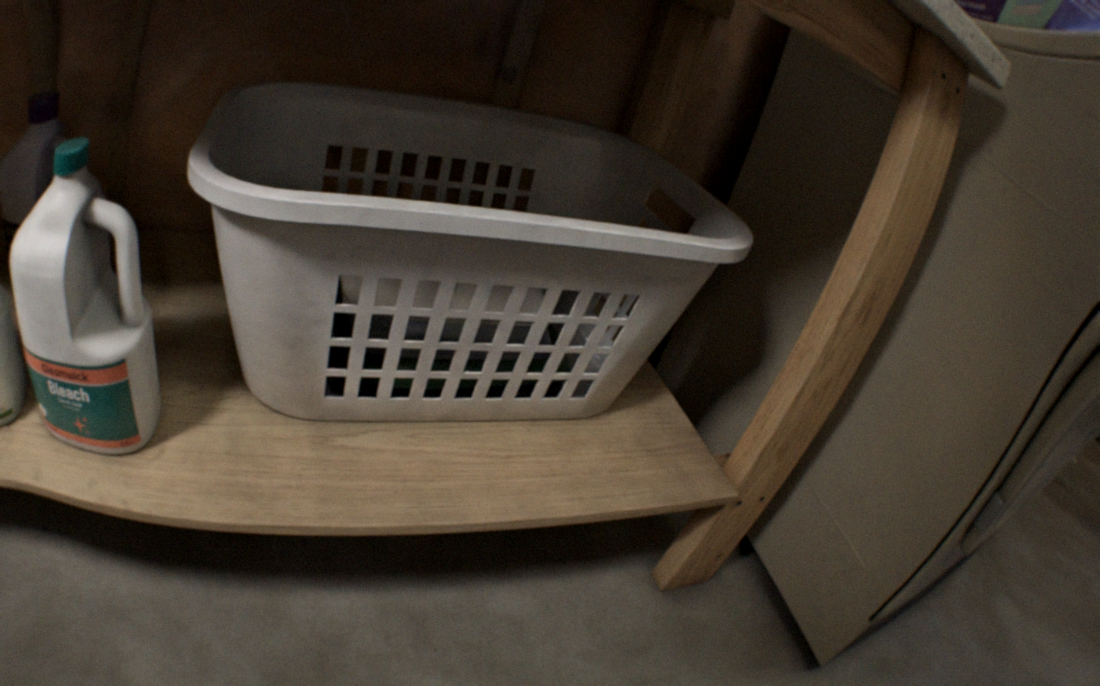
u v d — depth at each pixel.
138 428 0.486
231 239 0.470
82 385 0.421
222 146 0.535
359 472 0.578
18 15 0.552
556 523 0.605
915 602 0.793
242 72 0.775
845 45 0.429
